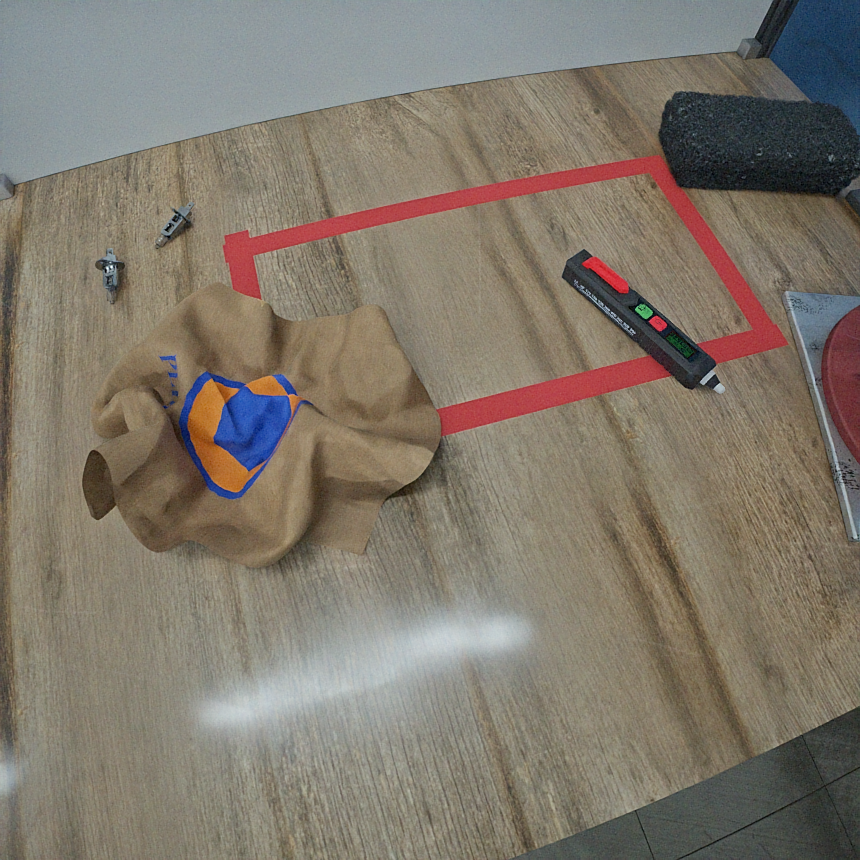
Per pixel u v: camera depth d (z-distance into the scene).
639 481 0.388
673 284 0.461
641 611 0.352
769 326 0.445
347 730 0.321
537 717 0.325
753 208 0.503
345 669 0.336
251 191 0.499
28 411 0.404
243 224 0.481
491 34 0.524
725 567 0.364
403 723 0.323
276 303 0.446
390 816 0.302
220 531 0.323
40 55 0.413
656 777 0.311
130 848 0.290
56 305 0.445
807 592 0.356
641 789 0.308
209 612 0.348
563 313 0.446
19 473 0.383
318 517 0.366
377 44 0.502
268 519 0.337
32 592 0.349
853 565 0.364
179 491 0.345
